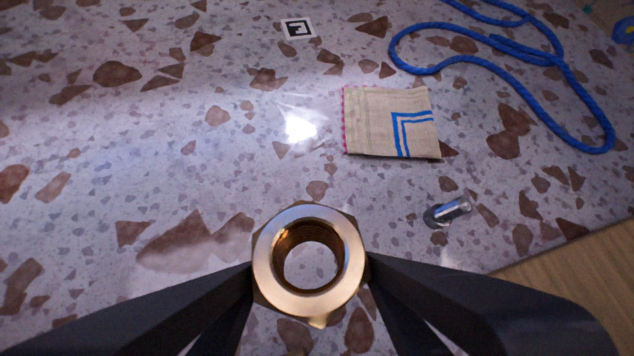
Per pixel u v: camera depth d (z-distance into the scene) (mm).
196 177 303
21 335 225
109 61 357
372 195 321
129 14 398
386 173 337
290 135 343
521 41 492
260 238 98
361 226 303
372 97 377
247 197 301
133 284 251
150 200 286
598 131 417
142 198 286
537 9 547
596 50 510
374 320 264
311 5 461
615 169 387
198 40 393
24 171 283
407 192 329
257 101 360
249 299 95
